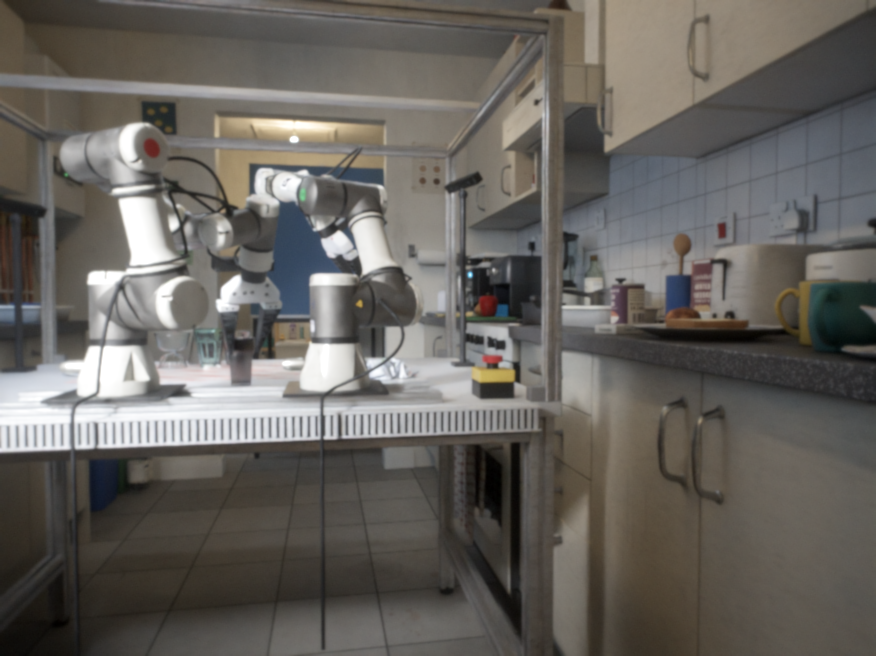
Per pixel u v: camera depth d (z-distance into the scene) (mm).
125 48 3299
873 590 654
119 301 995
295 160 5433
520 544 1844
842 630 694
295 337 7546
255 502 3010
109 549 2431
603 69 1851
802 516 751
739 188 1719
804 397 747
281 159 5411
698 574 964
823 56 1131
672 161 2049
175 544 2481
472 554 2381
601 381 1295
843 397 646
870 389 612
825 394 671
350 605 1977
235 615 1913
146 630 1825
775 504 796
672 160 2049
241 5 1002
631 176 2323
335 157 5495
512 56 2746
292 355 6927
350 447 1067
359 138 5059
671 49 1492
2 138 2365
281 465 3705
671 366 965
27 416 970
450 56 3622
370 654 1699
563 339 1399
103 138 923
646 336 1177
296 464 3729
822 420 720
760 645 825
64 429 948
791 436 768
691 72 1351
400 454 3638
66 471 1859
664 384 1055
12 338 1911
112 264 3326
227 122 4616
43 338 1828
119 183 925
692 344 937
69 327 2242
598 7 2096
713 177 1834
